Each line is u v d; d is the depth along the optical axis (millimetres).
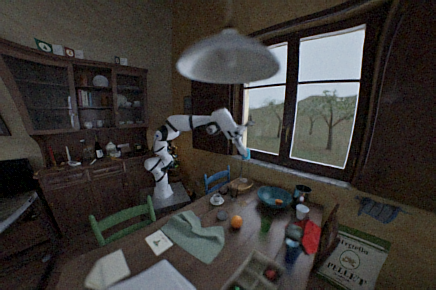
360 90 760
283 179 1249
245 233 758
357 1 634
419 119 528
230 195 1162
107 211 1518
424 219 613
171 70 2303
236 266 559
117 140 1872
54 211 1098
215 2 1405
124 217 740
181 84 2152
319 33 852
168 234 730
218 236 712
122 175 1612
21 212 746
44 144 1228
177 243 674
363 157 768
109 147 1725
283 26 967
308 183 1093
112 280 439
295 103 1095
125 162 1633
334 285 882
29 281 889
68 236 1230
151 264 543
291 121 1145
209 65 562
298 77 1039
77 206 1257
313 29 901
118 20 1531
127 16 1594
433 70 495
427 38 499
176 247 651
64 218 1170
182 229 762
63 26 1179
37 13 1069
